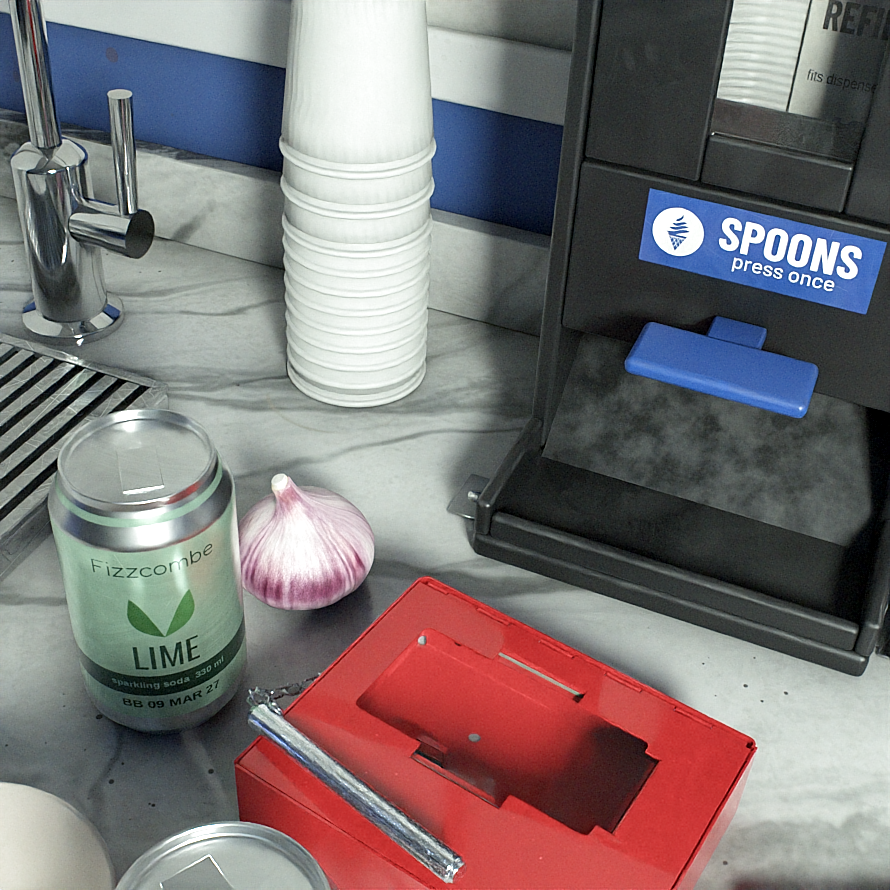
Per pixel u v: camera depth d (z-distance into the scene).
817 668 0.516
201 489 0.413
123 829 0.437
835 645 0.505
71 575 0.422
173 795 0.450
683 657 0.518
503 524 0.544
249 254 0.775
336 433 0.635
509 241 0.691
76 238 0.660
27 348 0.643
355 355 0.635
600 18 0.480
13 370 0.628
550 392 0.588
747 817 0.453
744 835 0.447
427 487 0.603
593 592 0.548
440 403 0.661
